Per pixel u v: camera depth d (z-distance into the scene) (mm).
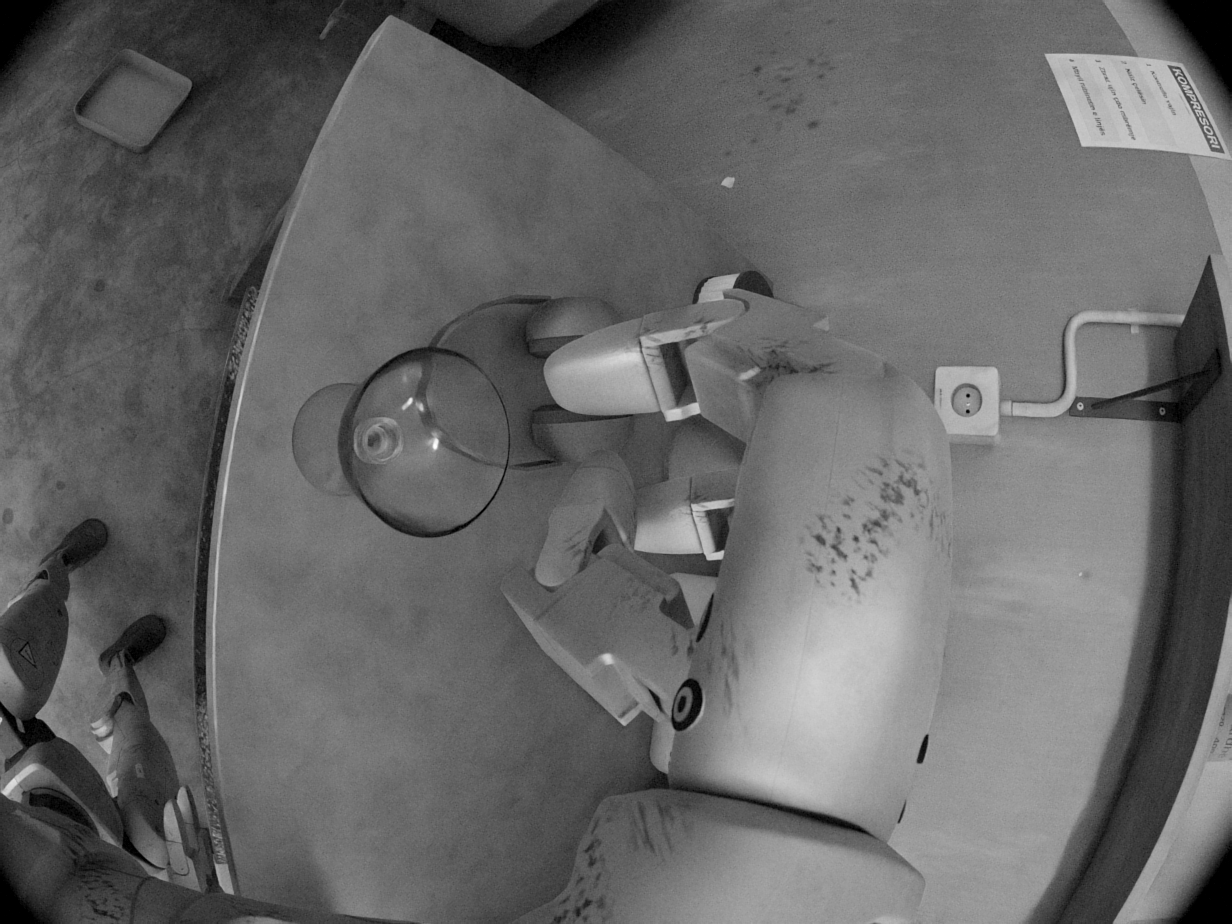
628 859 58
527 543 493
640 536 184
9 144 443
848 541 73
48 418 677
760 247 829
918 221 649
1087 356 477
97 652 754
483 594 461
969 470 576
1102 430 458
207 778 781
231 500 307
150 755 447
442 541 430
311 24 948
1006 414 532
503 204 448
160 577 884
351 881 355
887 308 675
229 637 304
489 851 467
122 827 299
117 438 807
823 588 72
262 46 874
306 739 342
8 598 589
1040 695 461
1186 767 196
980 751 495
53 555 678
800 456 86
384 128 357
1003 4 513
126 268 775
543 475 502
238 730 303
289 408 335
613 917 51
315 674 351
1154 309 405
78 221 660
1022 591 506
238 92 870
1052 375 510
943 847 486
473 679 455
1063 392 498
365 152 350
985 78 562
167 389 886
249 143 928
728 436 722
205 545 822
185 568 929
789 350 113
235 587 309
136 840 323
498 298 454
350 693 372
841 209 736
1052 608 475
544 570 127
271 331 320
